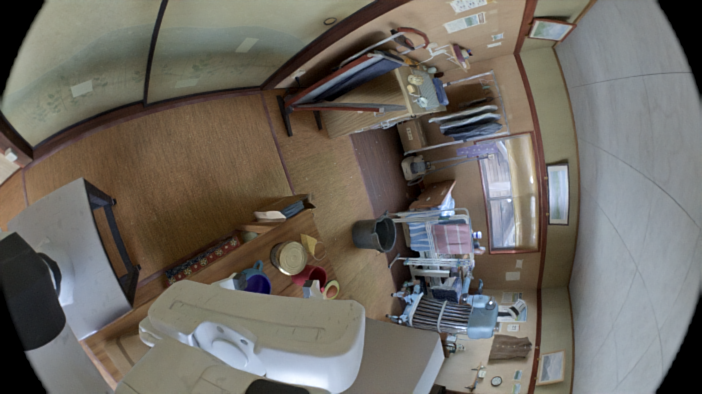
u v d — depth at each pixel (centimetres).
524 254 266.1
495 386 157.5
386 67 120.9
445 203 262.6
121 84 54.8
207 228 110.6
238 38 74.0
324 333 13.9
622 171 78.8
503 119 231.6
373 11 82.9
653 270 31.9
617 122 73.7
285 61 117.4
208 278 51.2
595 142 123.4
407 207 296.9
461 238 190.5
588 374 70.3
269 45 91.5
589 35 66.5
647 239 44.2
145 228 82.3
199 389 5.9
